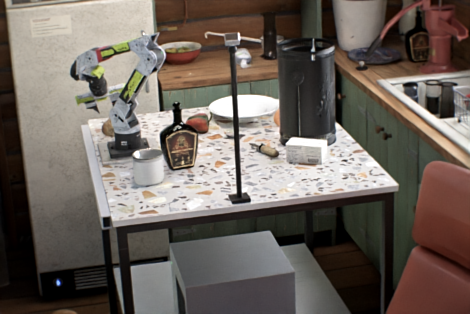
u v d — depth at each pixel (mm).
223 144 3672
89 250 4369
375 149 4239
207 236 4689
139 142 3602
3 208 5111
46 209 4267
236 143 3108
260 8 4886
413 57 4521
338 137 3684
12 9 3984
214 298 3405
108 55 3503
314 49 3658
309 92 3512
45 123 4148
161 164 3326
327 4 4953
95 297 4491
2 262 4320
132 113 3608
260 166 3446
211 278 3421
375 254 4395
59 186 4247
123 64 4140
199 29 4854
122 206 3175
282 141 3638
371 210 4382
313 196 3183
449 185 2744
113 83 4157
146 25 4109
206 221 3147
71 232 4324
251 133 3771
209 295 3398
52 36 4040
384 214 3272
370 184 3247
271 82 4517
